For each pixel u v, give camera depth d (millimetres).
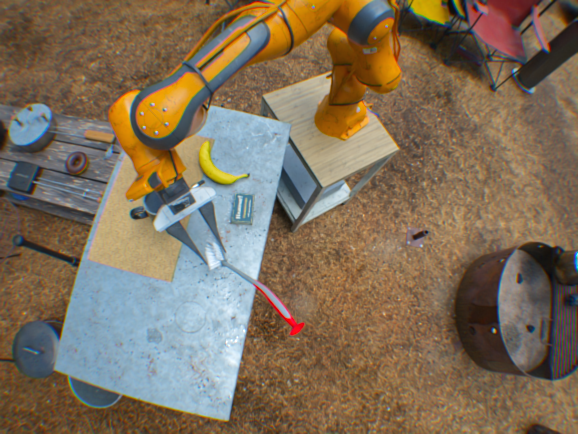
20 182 1018
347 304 1607
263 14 397
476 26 2082
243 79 1923
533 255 1701
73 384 1066
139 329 733
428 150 2003
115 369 690
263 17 398
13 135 1015
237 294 803
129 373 694
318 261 1650
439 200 1898
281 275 1596
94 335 704
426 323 1645
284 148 953
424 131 2048
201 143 908
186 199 466
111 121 490
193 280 794
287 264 1618
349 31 509
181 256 807
